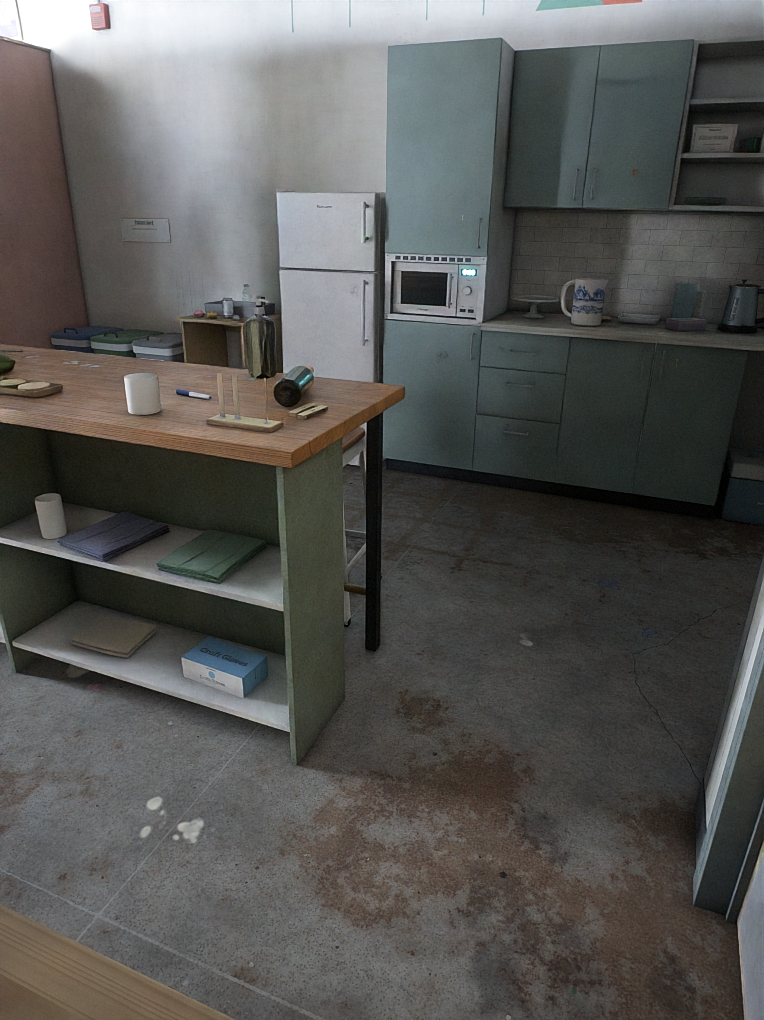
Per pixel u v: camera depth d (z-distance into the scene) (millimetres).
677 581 2852
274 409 1768
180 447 1562
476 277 3436
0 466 2024
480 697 2133
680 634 2481
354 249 3545
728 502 3423
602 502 3653
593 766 1867
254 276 4513
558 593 2743
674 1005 1291
